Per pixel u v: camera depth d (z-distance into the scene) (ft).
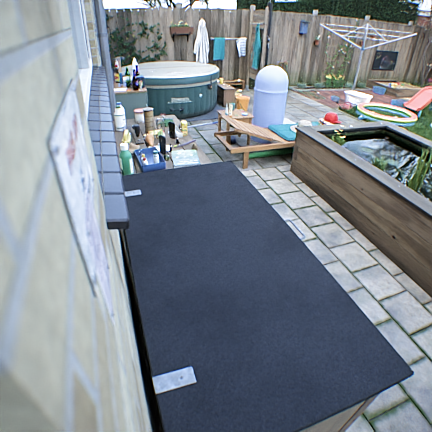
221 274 3.077
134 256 3.266
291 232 3.666
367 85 27.207
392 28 25.051
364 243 8.234
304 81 25.398
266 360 2.301
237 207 4.097
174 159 6.279
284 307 2.737
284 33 22.472
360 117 18.101
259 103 13.280
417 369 5.163
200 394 2.072
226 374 2.203
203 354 2.340
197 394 2.072
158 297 2.812
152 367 2.234
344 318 2.626
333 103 21.310
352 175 8.540
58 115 0.721
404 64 27.692
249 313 2.680
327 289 2.915
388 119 17.147
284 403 2.020
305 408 1.987
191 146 7.004
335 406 1.992
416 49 27.135
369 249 8.023
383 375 2.170
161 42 20.149
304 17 22.199
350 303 2.767
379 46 25.697
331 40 23.981
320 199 10.134
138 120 8.369
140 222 3.778
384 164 8.268
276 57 23.406
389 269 7.379
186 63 19.142
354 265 7.507
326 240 8.332
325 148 9.490
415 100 19.329
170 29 19.559
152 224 3.749
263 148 11.626
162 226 3.720
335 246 8.131
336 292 2.882
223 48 21.377
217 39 20.869
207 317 2.639
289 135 12.199
